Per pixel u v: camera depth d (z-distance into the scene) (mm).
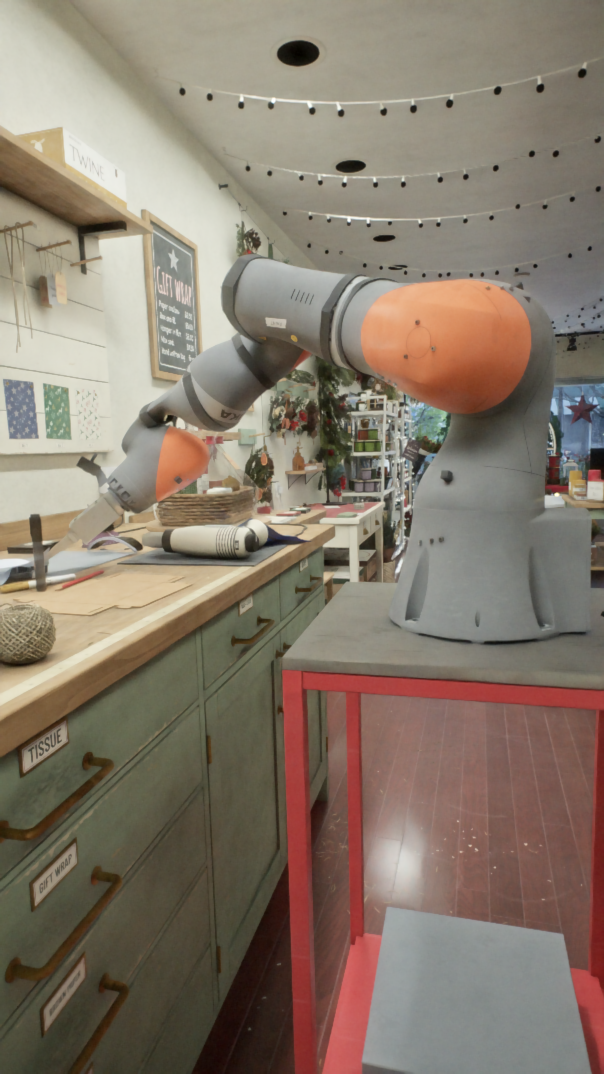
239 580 1196
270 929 1547
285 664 751
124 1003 890
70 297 1881
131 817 899
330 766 2315
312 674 746
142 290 2319
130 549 1597
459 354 737
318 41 2112
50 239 1793
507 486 796
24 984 693
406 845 1852
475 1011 946
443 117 2627
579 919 1556
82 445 1943
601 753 1067
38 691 662
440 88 2414
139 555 1477
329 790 2155
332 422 4850
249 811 1387
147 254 2318
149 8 1942
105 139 2087
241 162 2980
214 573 1260
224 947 1241
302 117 2592
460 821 1962
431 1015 941
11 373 1649
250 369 1152
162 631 905
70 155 1623
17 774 675
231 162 2977
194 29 2041
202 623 1036
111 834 850
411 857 1799
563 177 3264
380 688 728
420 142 2835
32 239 1722
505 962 1032
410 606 854
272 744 1538
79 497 1967
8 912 667
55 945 742
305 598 1791
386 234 4038
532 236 4184
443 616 803
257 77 2308
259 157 2934
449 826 1938
